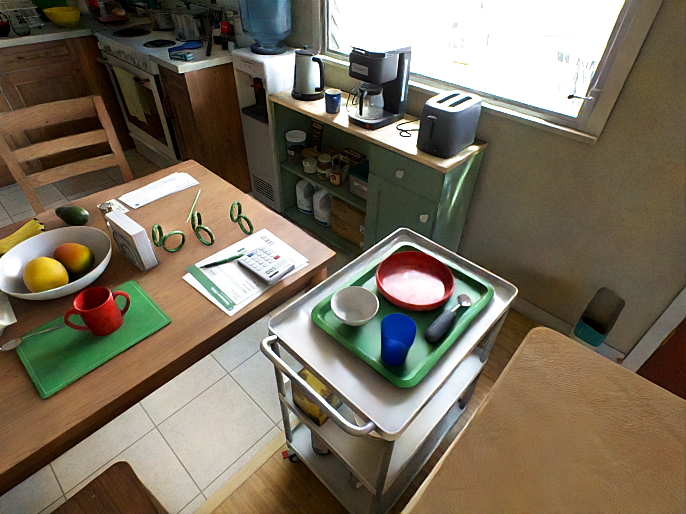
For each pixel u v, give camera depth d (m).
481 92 1.656
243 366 1.744
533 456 0.499
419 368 0.877
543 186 1.646
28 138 2.712
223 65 2.249
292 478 1.403
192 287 1.074
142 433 1.510
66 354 0.896
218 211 1.350
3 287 0.971
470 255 2.090
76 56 2.695
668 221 1.394
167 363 0.891
